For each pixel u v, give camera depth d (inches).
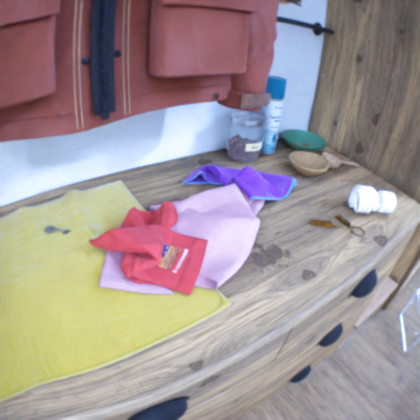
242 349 12.51
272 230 19.67
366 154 29.29
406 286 55.49
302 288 15.66
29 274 14.52
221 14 13.14
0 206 19.50
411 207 23.55
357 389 36.63
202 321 13.64
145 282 14.99
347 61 27.35
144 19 12.79
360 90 27.36
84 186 22.41
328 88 30.89
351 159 31.24
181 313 13.79
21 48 8.93
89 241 16.31
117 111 14.79
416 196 24.99
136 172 24.66
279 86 25.28
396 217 22.00
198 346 12.48
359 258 17.80
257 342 12.92
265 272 16.54
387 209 21.18
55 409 8.57
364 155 29.56
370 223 21.05
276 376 24.21
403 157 25.32
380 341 44.33
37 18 8.56
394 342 43.64
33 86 10.28
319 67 30.93
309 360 30.04
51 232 17.48
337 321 24.86
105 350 11.62
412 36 19.25
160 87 15.55
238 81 18.34
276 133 28.24
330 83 30.41
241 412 28.96
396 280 45.33
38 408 8.33
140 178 23.91
